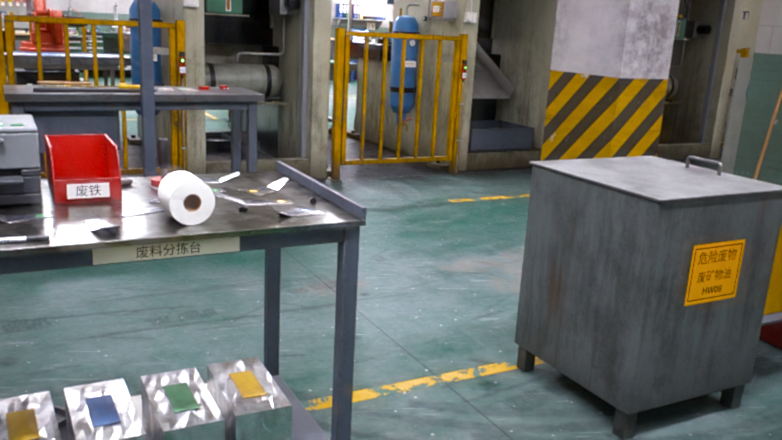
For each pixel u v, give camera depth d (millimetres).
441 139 6866
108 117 3870
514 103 7480
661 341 2335
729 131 6360
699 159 2669
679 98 8598
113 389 1835
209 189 1606
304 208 1793
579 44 5245
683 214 2231
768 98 5564
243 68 6162
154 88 4148
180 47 5263
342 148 6062
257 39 6580
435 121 6415
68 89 3752
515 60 7414
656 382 2375
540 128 7150
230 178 2038
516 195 5890
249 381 1906
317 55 5861
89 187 1741
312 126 5994
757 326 2553
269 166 5920
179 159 5461
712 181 2485
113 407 1746
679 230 2241
